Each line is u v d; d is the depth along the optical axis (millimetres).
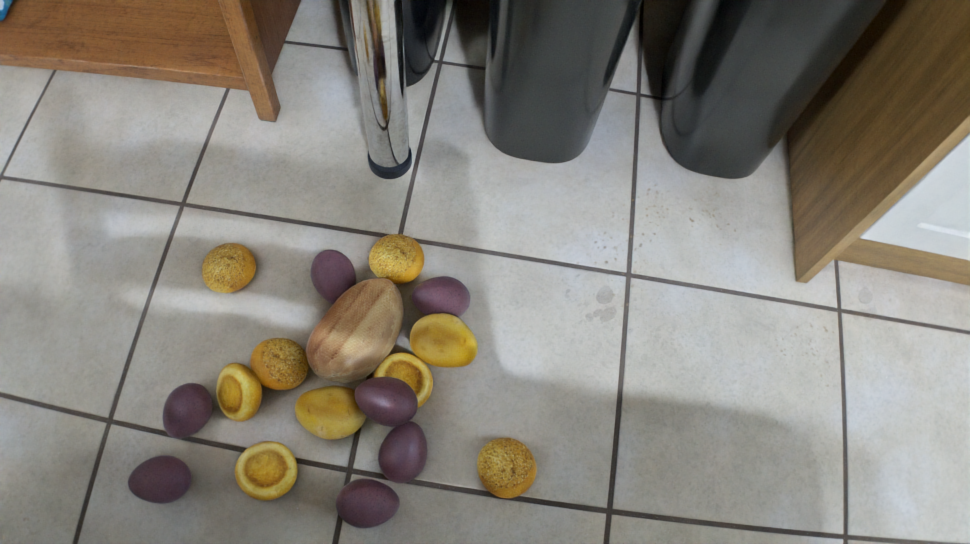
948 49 676
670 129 1055
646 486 881
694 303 990
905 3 773
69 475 836
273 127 1069
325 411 828
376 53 793
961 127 649
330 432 835
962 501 889
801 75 826
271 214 1007
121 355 906
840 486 892
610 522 862
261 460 829
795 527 867
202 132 1058
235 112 1077
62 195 1000
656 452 900
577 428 907
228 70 987
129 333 920
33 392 875
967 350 986
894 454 913
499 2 799
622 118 1115
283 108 1085
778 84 849
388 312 880
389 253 952
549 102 919
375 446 882
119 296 941
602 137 1097
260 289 959
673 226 1039
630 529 858
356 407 846
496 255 1003
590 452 895
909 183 750
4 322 912
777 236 1045
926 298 1018
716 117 942
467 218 1023
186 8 1035
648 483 883
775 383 948
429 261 992
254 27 903
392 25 762
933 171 722
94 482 836
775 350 968
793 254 1034
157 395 888
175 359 910
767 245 1037
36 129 1046
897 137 771
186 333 926
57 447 849
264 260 977
